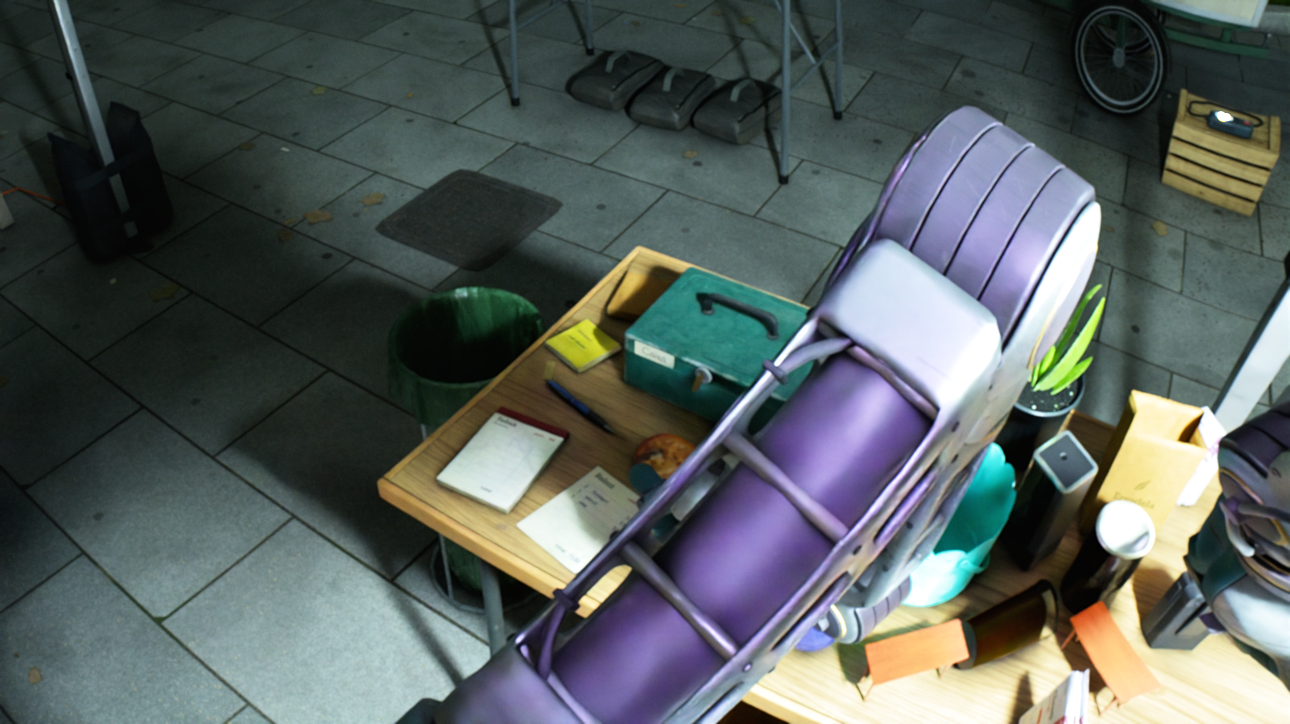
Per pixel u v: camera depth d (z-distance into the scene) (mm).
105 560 2124
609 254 2790
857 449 371
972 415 362
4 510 2296
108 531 2200
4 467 2430
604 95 3451
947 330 354
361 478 2234
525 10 4414
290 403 2489
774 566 372
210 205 3389
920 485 390
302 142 3666
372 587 1966
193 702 1773
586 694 385
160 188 3235
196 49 4650
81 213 3075
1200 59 3141
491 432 1274
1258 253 2077
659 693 376
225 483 2285
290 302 2850
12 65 4959
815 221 2744
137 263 3154
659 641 380
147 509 2245
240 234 3201
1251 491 339
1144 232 2320
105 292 3044
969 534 958
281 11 4896
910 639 811
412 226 3076
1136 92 3008
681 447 1180
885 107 3223
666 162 3151
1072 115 2960
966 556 828
